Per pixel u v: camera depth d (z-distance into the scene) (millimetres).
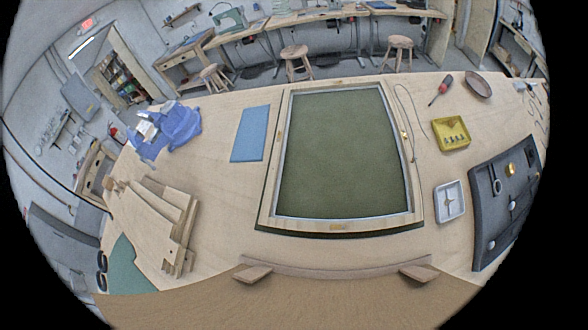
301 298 96
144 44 2098
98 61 3215
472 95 235
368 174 266
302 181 306
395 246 148
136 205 294
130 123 3136
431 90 328
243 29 1809
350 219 215
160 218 256
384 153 281
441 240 99
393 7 1156
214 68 1926
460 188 134
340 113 394
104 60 2534
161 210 285
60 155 577
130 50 1985
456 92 277
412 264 98
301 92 484
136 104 3973
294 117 435
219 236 260
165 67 2234
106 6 1168
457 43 1356
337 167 302
